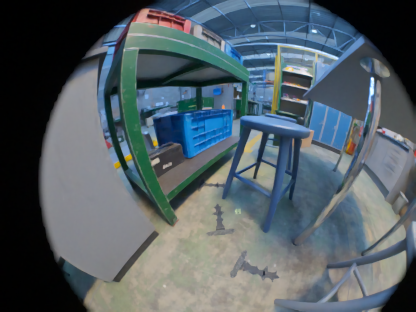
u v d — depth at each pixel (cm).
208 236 46.2
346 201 62.0
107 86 13.6
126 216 25.6
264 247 42.5
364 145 12.3
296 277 29.6
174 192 45.6
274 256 38.8
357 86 12.2
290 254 38.6
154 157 44.0
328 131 153.4
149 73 32.3
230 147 85.8
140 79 34.6
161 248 37.9
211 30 232.1
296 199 66.0
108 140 180.7
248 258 38.7
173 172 53.9
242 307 22.0
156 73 36.5
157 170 47.9
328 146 170.2
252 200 65.2
